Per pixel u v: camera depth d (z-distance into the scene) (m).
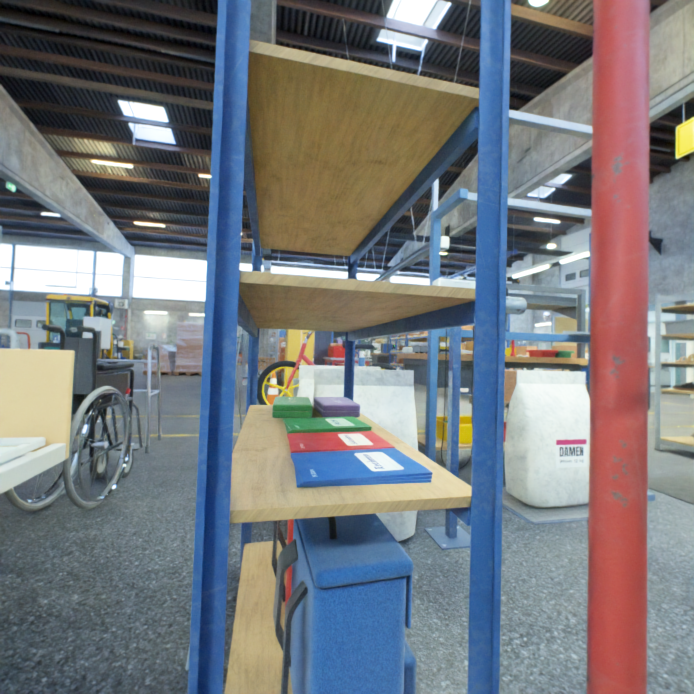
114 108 12.699
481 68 0.522
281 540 1.146
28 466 1.066
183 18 9.084
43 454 1.136
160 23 9.599
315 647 0.548
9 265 21.586
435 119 0.576
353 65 0.486
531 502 1.929
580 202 18.572
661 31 7.888
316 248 1.307
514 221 20.399
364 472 0.559
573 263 20.743
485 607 0.502
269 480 0.545
